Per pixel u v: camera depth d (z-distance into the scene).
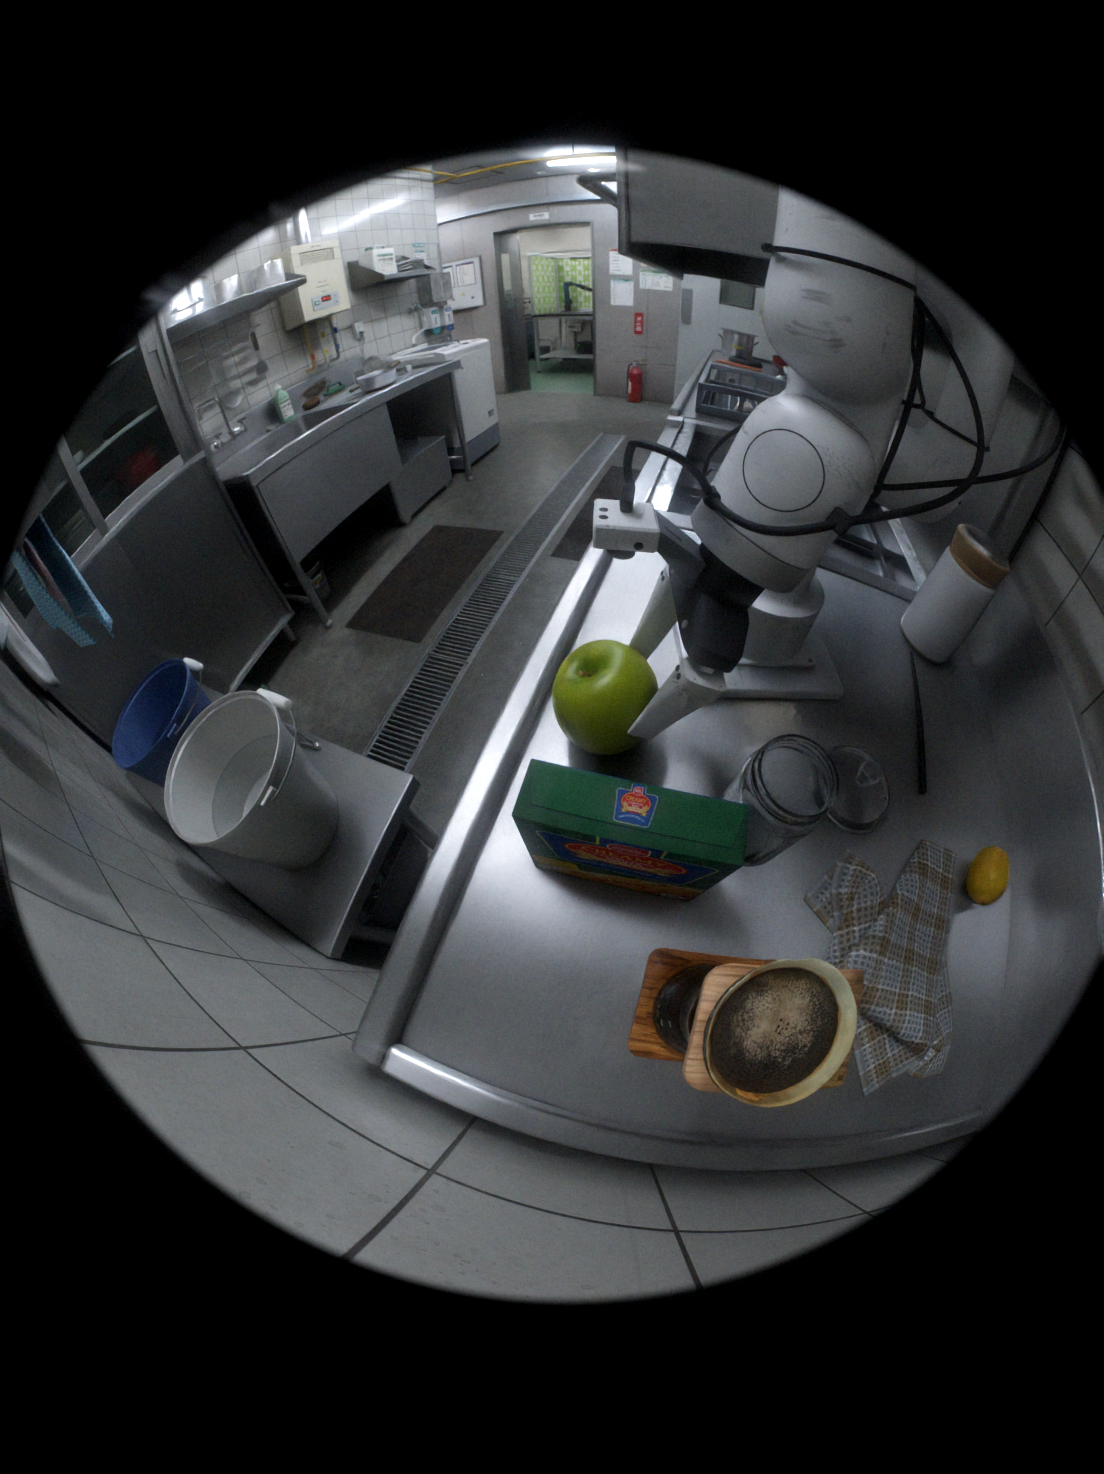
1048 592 0.278
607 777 0.238
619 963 0.293
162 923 0.247
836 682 0.408
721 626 0.239
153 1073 0.075
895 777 0.361
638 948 0.299
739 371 1.092
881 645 0.460
